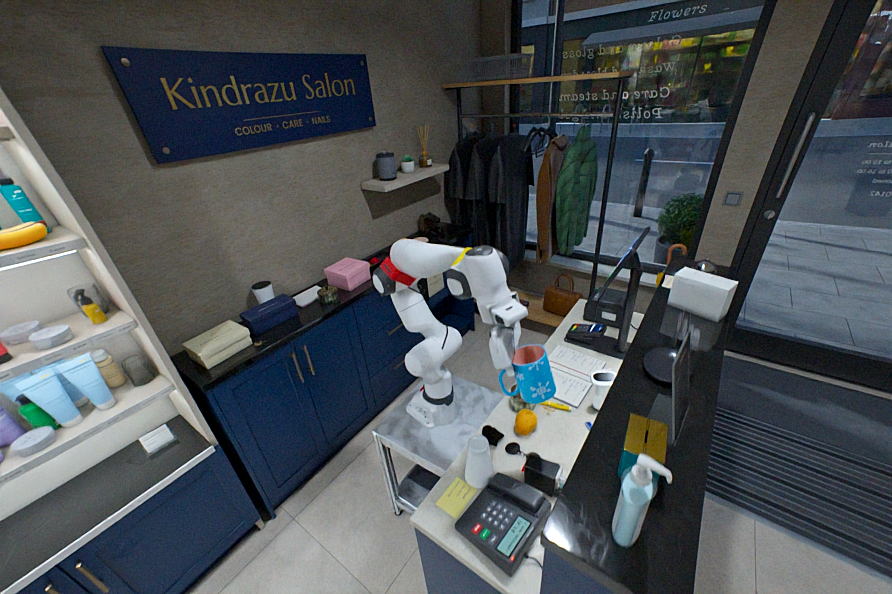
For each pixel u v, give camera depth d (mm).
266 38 1564
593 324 1678
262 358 1565
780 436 2074
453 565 1016
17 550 1190
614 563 644
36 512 1289
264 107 1589
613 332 1730
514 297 937
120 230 1335
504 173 2415
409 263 1126
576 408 1356
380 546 1706
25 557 1169
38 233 1042
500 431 1290
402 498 1740
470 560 949
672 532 681
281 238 1840
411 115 2347
